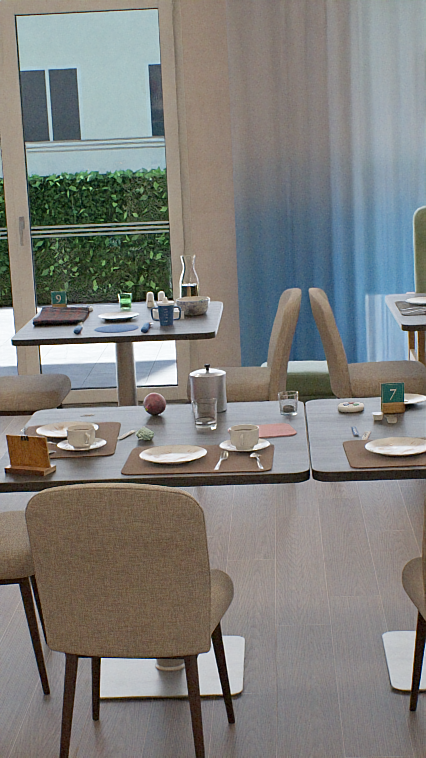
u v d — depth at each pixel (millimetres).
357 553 5449
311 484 6415
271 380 6390
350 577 5189
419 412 4463
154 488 3414
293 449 4085
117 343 6556
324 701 4160
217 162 7870
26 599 4257
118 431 4386
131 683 4325
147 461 4014
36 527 3516
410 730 3949
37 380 6665
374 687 4240
